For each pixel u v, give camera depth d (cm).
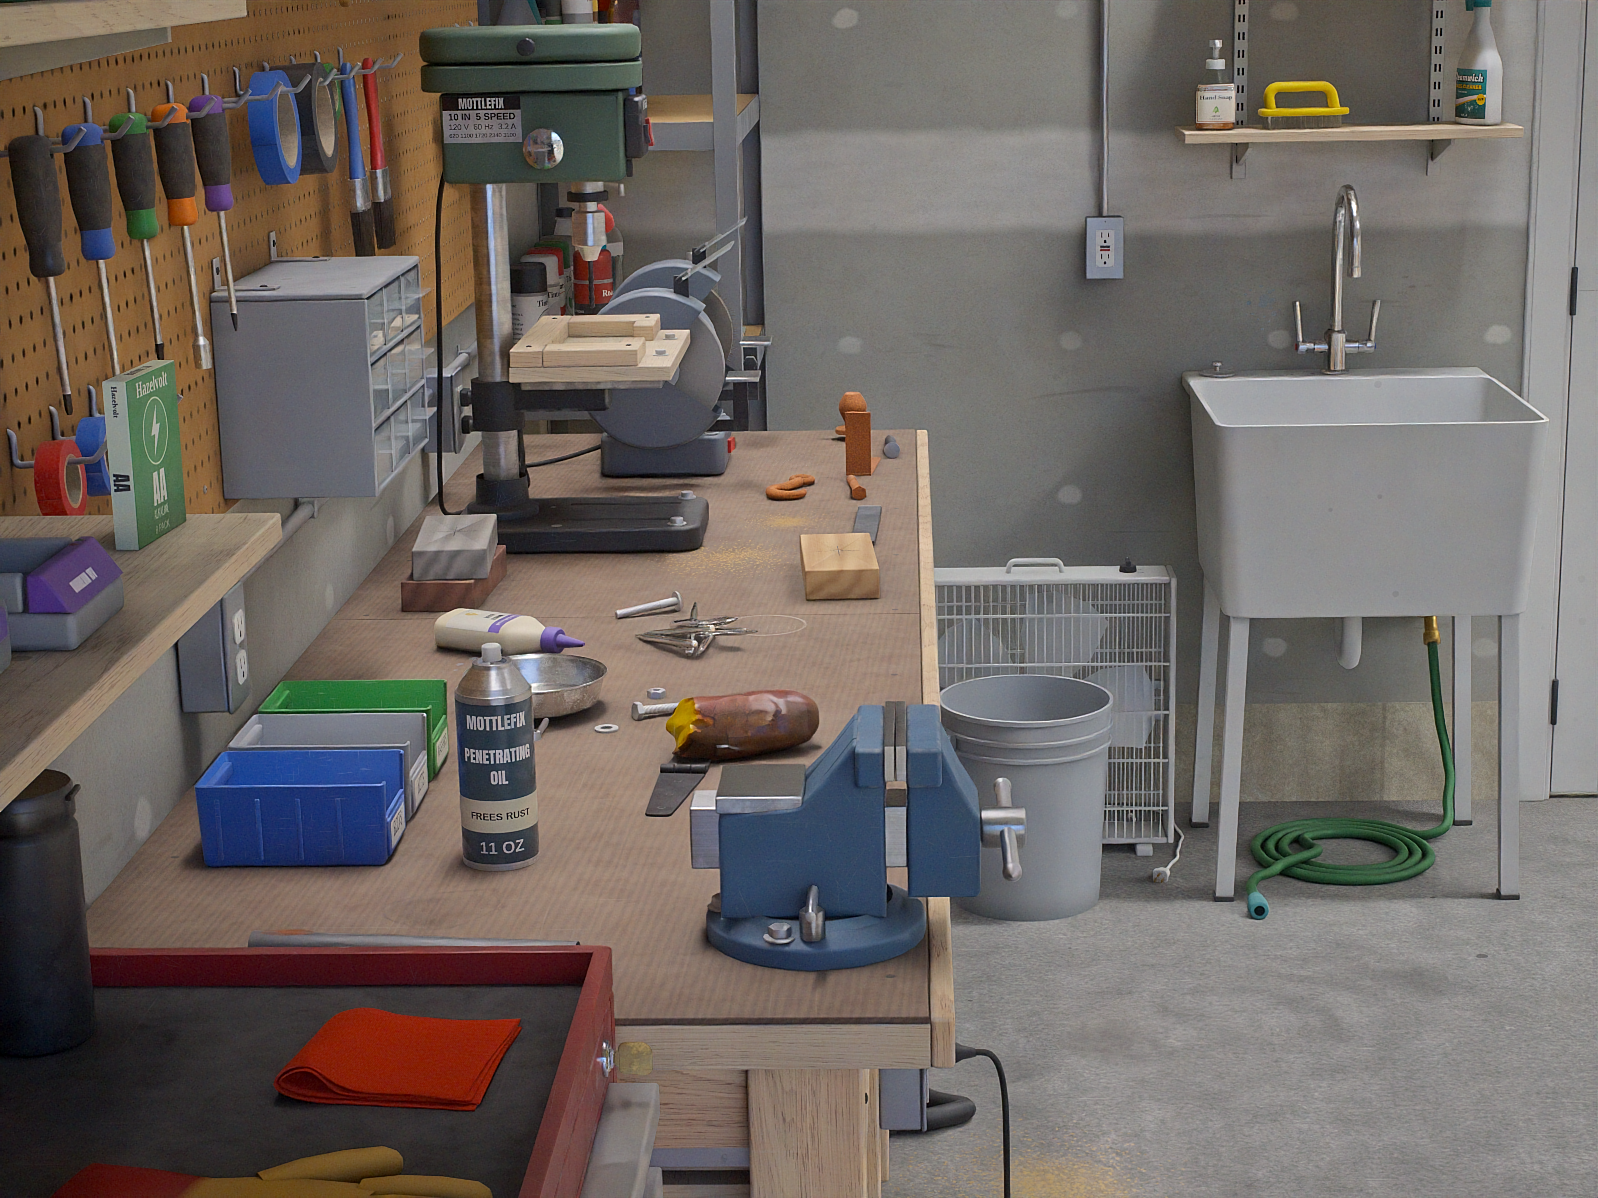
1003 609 525.8
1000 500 520.7
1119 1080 405.1
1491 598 462.1
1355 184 504.1
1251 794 532.7
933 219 508.5
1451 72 498.6
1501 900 476.3
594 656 301.4
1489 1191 367.1
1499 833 475.3
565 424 518.1
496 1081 170.5
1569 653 523.6
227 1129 164.4
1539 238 503.6
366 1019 177.1
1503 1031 420.0
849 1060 200.1
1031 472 519.2
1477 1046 414.6
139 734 242.2
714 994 204.1
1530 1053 411.6
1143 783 500.7
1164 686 504.6
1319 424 454.8
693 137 429.4
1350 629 488.9
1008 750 462.4
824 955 208.1
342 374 259.4
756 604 323.4
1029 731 460.9
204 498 255.8
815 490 389.2
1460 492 456.8
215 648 253.5
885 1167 373.0
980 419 517.2
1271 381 501.2
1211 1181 371.8
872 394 516.8
